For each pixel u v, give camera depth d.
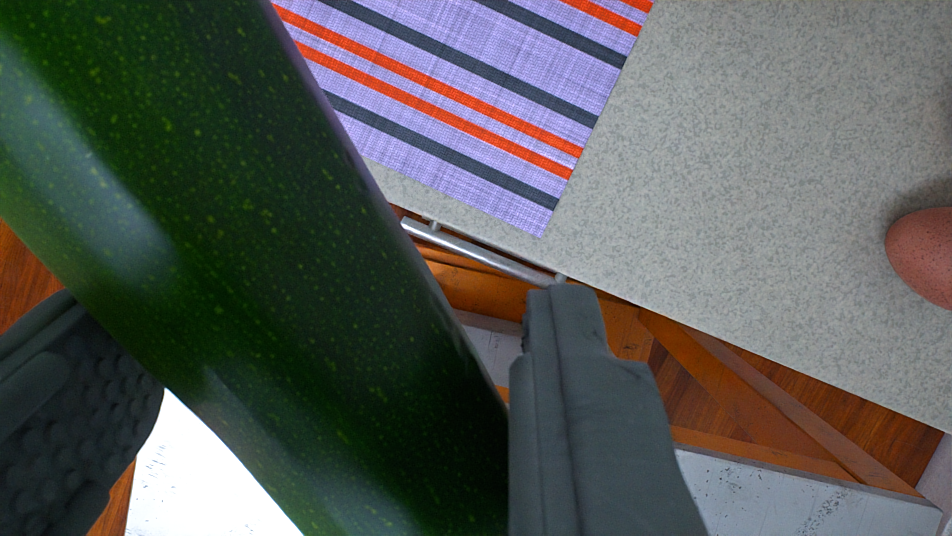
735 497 0.402
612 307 1.070
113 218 0.078
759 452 0.435
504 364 0.987
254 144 0.082
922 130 0.397
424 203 0.417
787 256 0.411
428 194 0.416
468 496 0.091
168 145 0.078
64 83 0.074
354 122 0.411
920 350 0.414
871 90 0.396
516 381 0.078
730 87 0.399
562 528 0.056
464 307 1.081
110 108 0.075
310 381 0.085
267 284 0.082
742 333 0.418
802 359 0.419
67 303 0.097
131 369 0.107
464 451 0.092
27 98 0.074
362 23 0.403
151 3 0.077
